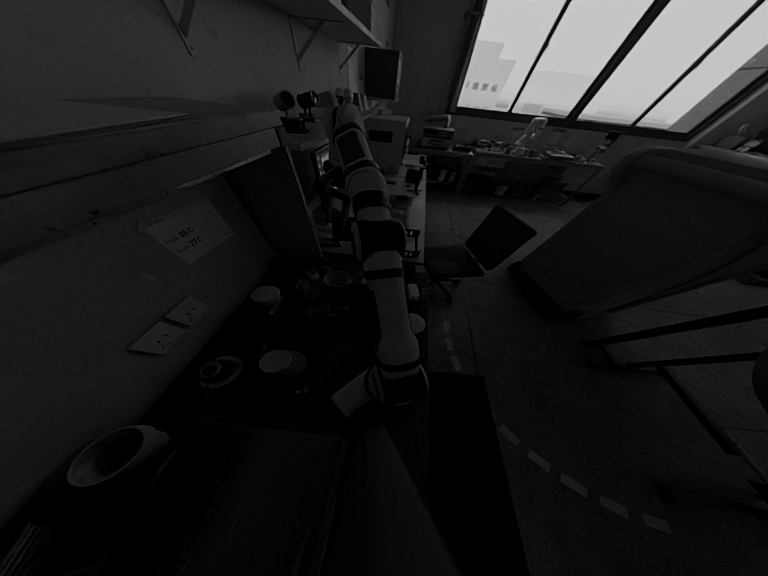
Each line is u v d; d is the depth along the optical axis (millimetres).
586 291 1391
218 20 491
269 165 509
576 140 3109
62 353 323
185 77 449
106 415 396
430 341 1422
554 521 859
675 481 987
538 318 1655
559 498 911
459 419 1094
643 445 1083
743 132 2489
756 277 2210
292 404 505
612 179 1124
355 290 795
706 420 1004
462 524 830
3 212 151
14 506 307
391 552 60
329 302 742
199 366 550
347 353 610
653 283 1086
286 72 759
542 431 1090
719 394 1321
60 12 286
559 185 3389
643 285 1099
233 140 328
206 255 537
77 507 309
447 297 1690
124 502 373
